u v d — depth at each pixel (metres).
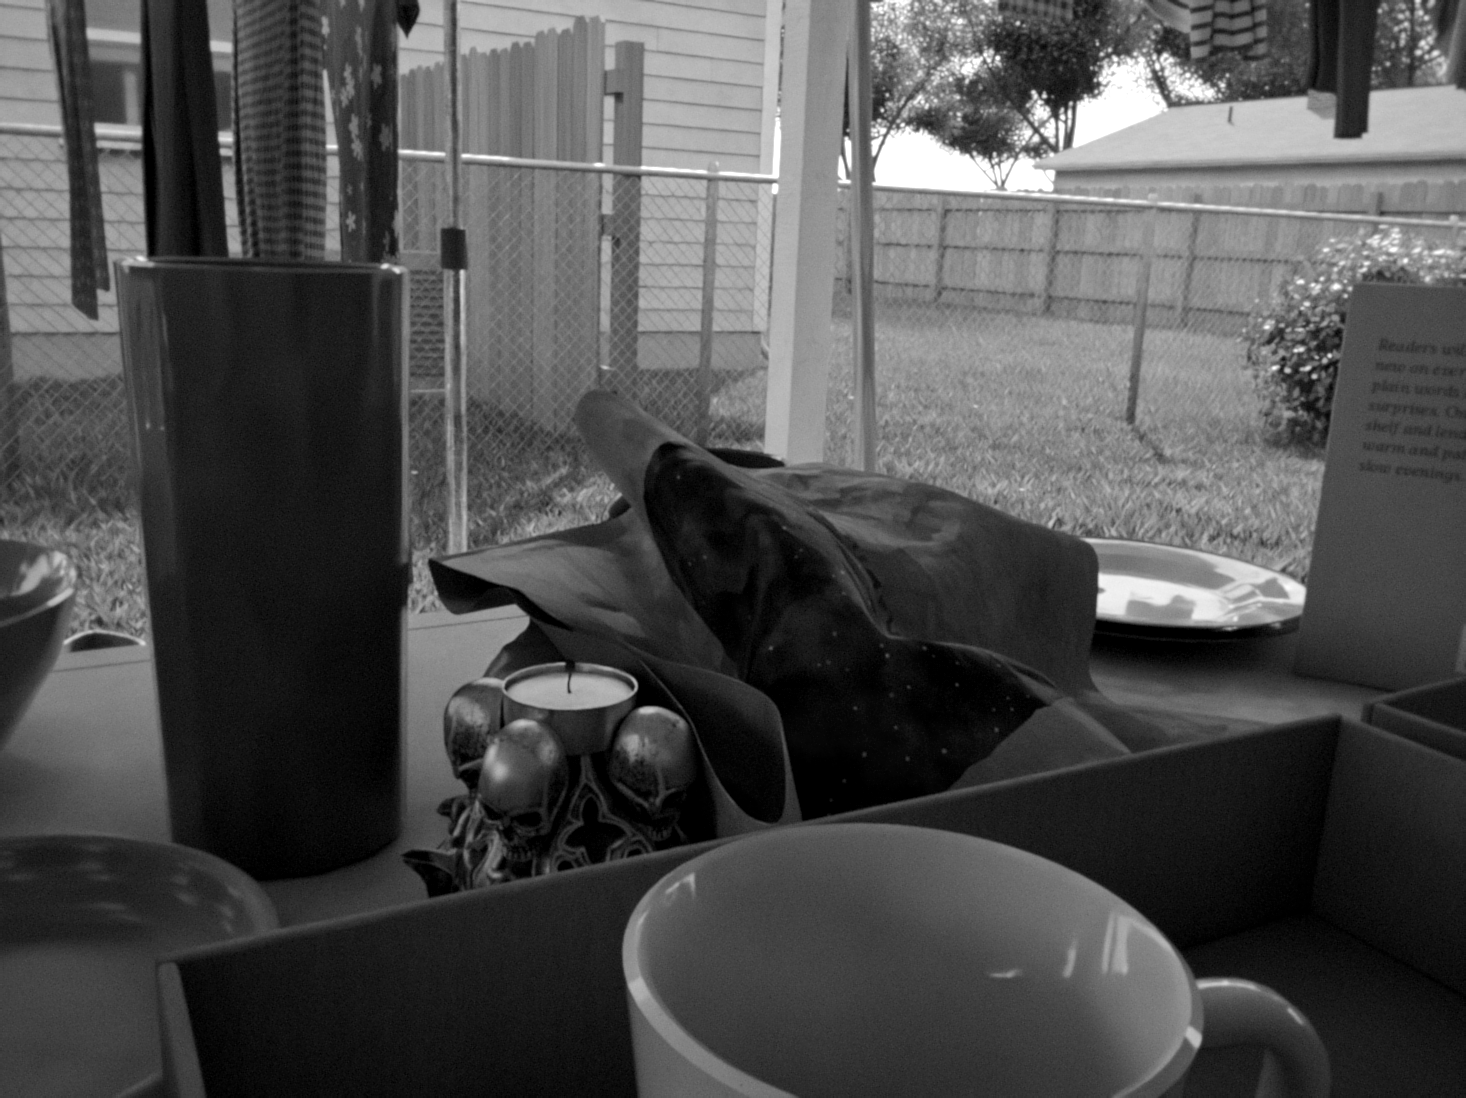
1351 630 0.668
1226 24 2.834
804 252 2.534
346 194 1.907
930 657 0.416
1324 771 0.412
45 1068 0.316
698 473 0.468
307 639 0.412
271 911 0.357
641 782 0.357
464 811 0.381
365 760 0.436
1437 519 0.639
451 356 1.972
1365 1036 0.359
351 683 0.426
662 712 0.360
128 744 0.535
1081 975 0.227
